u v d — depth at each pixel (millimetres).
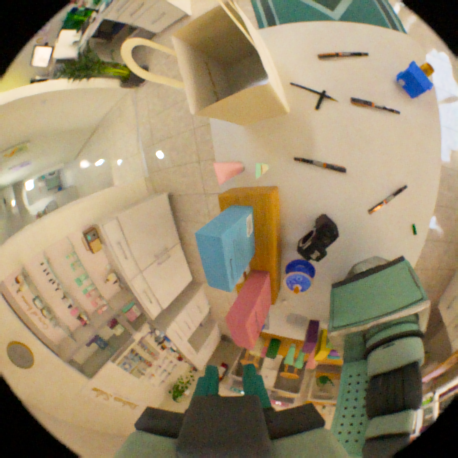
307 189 405
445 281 647
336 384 1619
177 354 1987
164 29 759
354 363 280
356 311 283
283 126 358
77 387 592
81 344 736
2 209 1026
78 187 3506
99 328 940
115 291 1363
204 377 96
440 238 629
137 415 1112
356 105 250
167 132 1359
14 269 414
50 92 439
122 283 1320
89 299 1074
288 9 420
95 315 1061
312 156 362
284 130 362
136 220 1318
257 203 391
